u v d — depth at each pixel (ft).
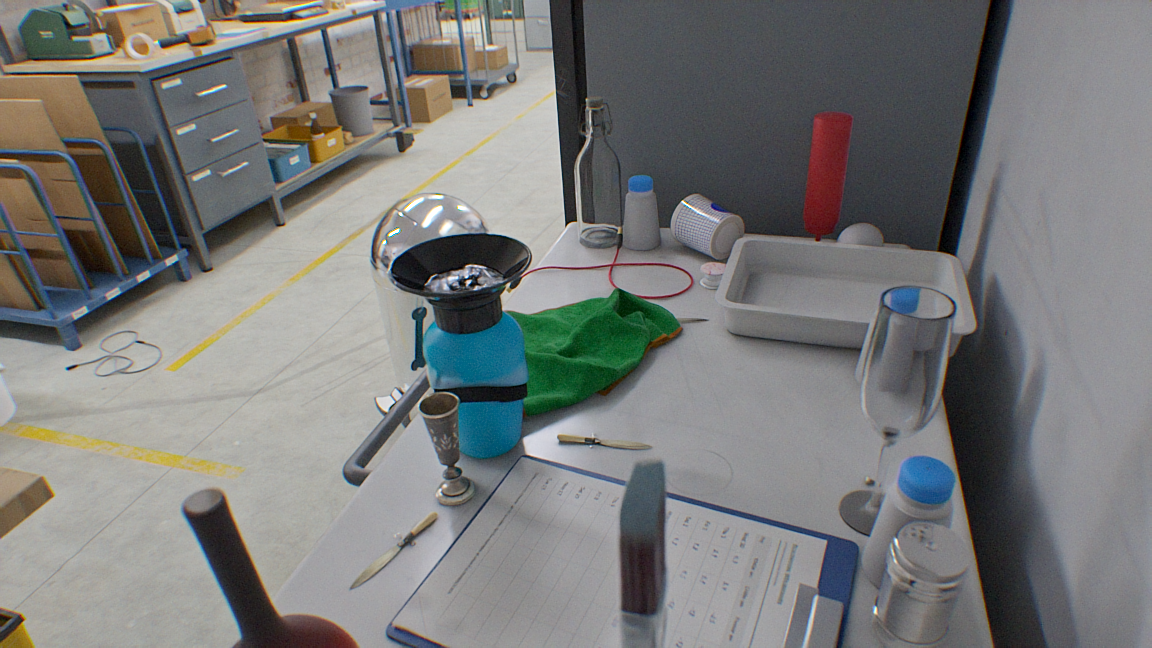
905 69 3.496
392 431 2.661
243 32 10.704
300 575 1.985
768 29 3.575
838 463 2.275
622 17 3.738
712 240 3.463
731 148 3.937
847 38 3.497
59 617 5.269
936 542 1.597
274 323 9.023
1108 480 1.839
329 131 13.389
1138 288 1.790
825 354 2.813
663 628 1.081
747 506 2.135
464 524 2.126
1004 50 3.320
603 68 3.903
